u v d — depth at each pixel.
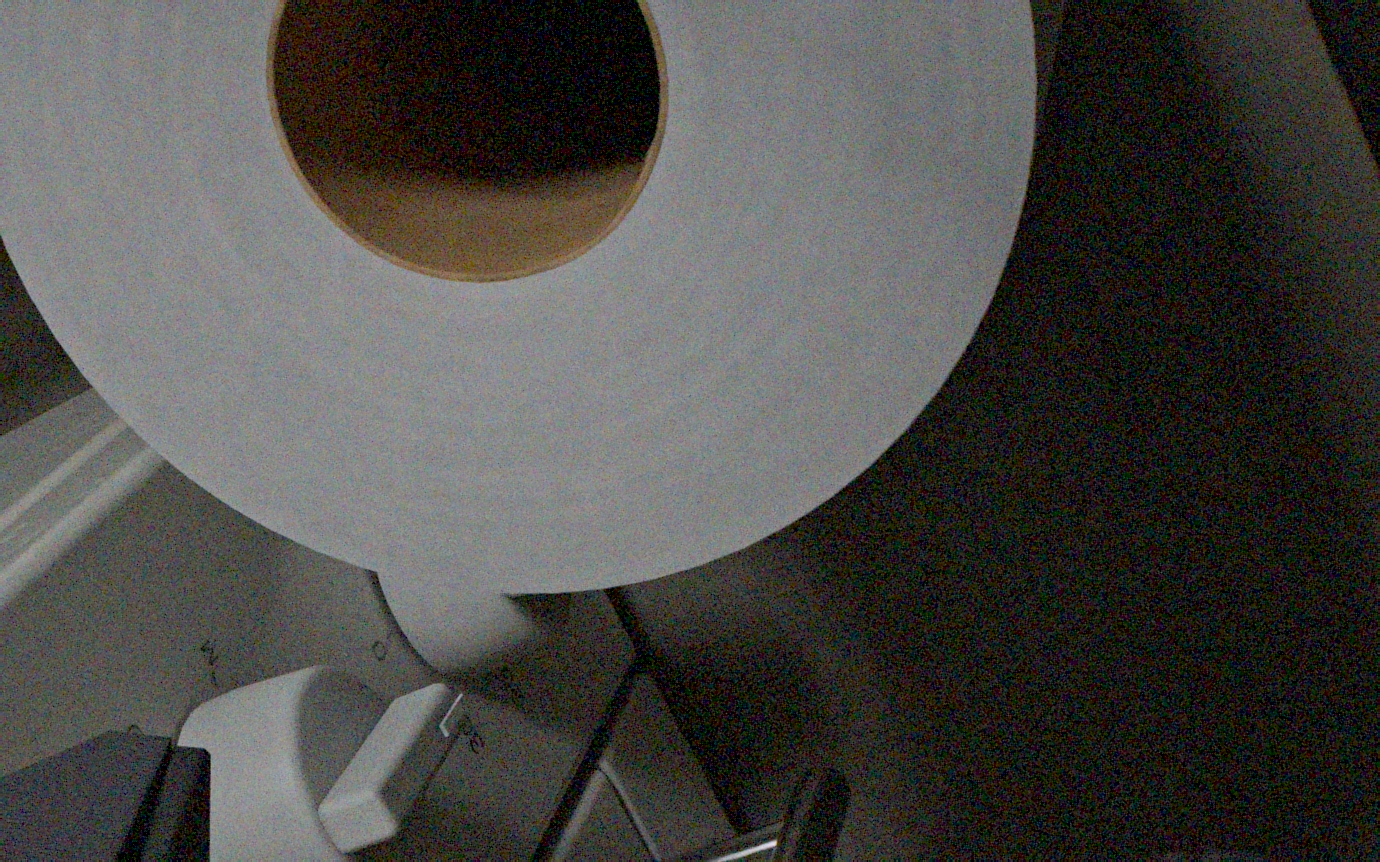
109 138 0.255
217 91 0.247
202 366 0.266
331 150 0.257
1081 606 0.477
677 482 0.253
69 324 0.269
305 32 0.250
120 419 0.422
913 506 0.480
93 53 0.250
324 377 0.261
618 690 0.504
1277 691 0.470
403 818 0.324
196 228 0.257
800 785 0.456
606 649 0.489
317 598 0.391
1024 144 0.219
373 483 0.266
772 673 0.513
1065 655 0.484
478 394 0.256
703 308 0.241
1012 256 0.444
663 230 0.238
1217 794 0.487
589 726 0.469
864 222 0.229
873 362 0.237
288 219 0.253
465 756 0.418
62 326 0.270
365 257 0.252
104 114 0.253
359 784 0.323
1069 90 0.422
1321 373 0.431
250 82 0.245
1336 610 0.455
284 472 0.270
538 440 0.256
